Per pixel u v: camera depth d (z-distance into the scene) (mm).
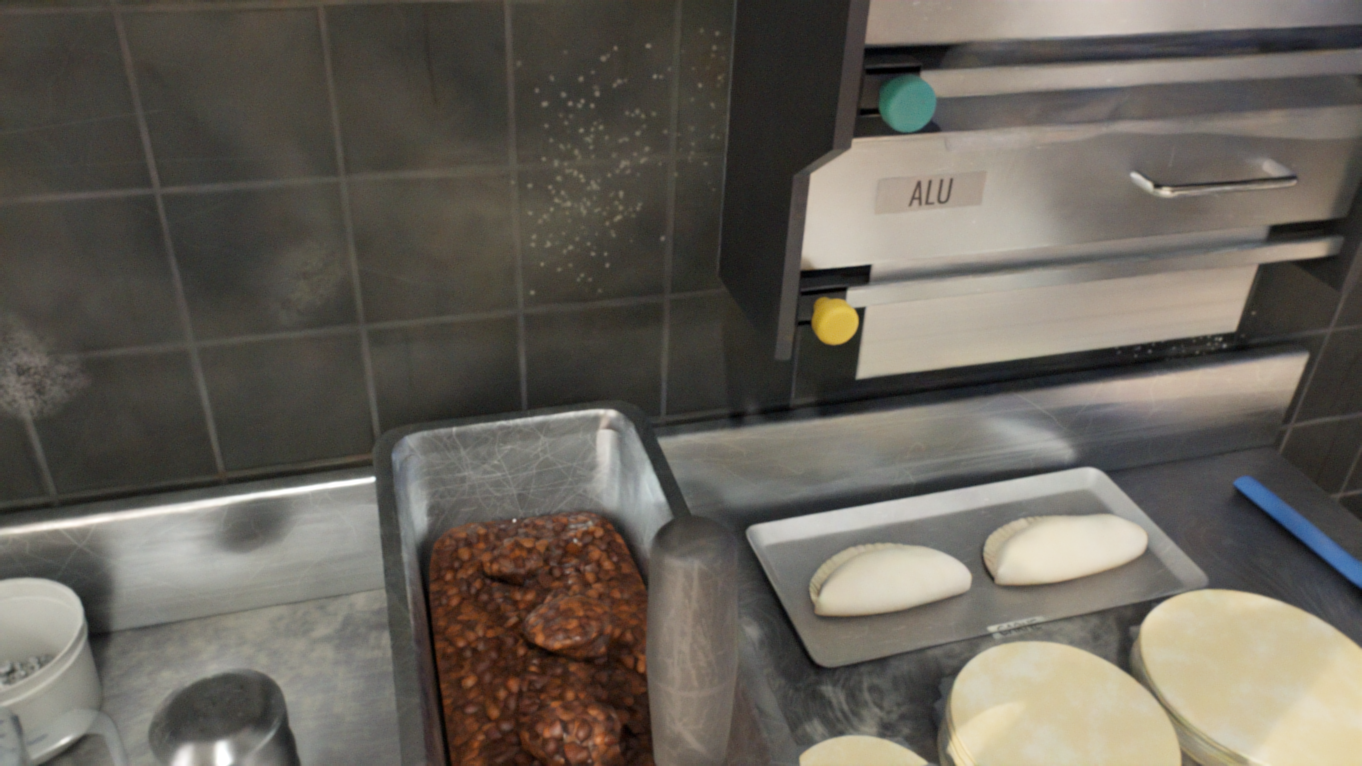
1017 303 723
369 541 770
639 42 658
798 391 835
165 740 561
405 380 735
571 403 783
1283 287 923
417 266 694
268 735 571
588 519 748
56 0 561
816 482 861
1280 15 597
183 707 575
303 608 777
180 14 581
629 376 784
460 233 690
